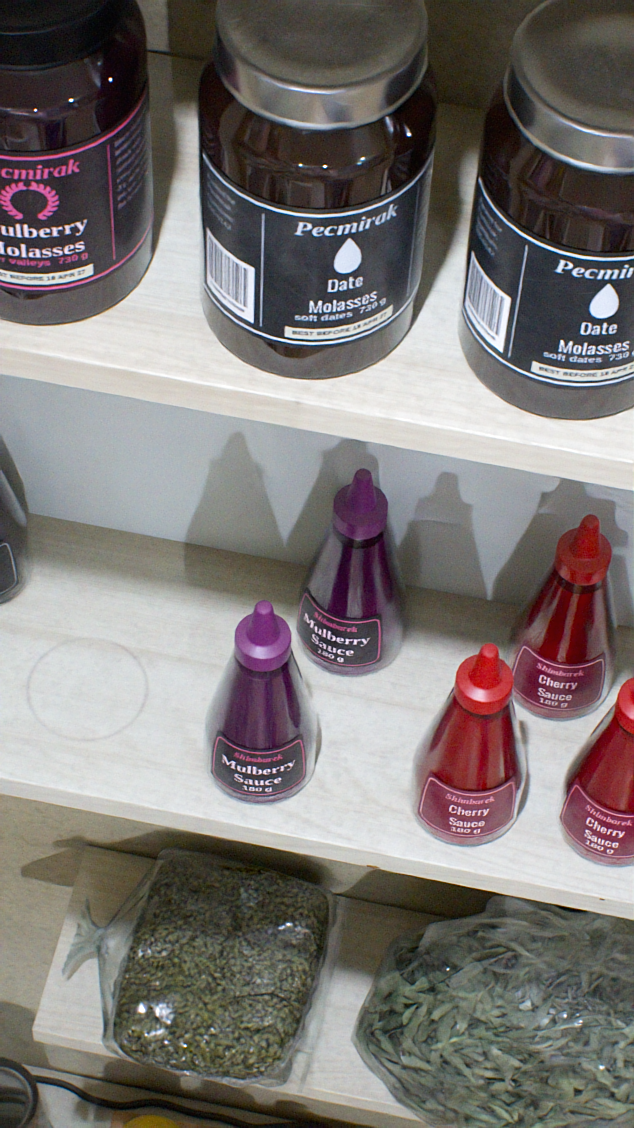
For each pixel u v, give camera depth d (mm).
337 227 828
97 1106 1967
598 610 1169
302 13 802
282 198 818
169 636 1250
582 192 798
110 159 849
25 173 838
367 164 808
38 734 1214
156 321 914
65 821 1605
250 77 789
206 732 1183
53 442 1230
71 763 1206
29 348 905
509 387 888
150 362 903
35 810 1600
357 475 1136
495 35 951
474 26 949
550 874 1181
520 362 873
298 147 803
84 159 840
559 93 787
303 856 1576
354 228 831
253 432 1188
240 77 793
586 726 1229
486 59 963
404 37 799
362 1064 1543
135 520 1274
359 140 804
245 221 836
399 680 1240
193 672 1238
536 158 802
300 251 838
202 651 1245
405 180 827
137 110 848
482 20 946
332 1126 1969
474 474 1180
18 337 907
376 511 1154
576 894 1178
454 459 1173
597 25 805
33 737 1213
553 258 821
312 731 1179
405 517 1222
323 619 1205
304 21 800
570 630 1174
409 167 824
